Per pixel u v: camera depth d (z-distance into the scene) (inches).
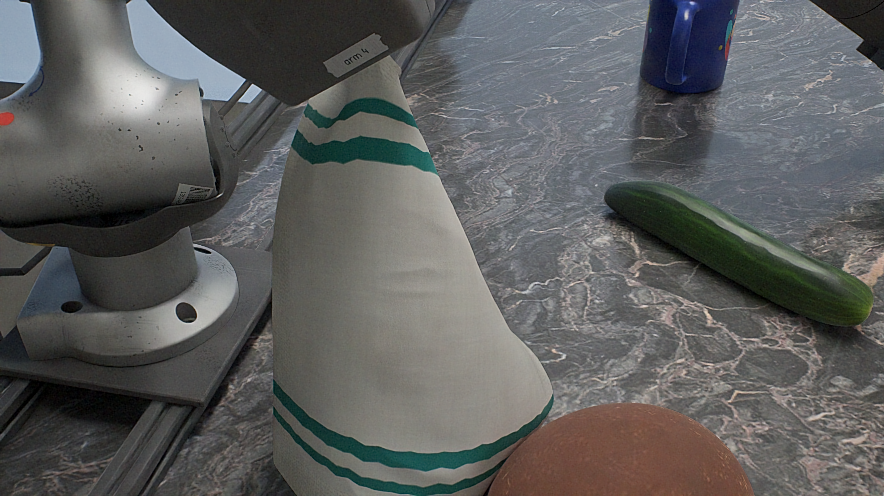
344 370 14.00
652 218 22.81
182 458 17.12
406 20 10.93
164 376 17.60
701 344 19.87
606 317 20.69
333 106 13.15
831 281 19.53
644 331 20.26
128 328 17.85
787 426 17.75
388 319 13.37
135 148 16.14
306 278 14.05
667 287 21.66
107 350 17.69
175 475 16.77
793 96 30.96
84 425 17.87
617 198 23.77
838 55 34.09
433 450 14.14
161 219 17.07
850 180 26.01
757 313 20.79
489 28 36.76
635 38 35.72
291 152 14.54
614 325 20.45
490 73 32.81
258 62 11.32
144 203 16.93
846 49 34.61
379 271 13.12
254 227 24.04
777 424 17.79
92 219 17.90
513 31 36.46
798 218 24.28
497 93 31.31
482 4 39.30
